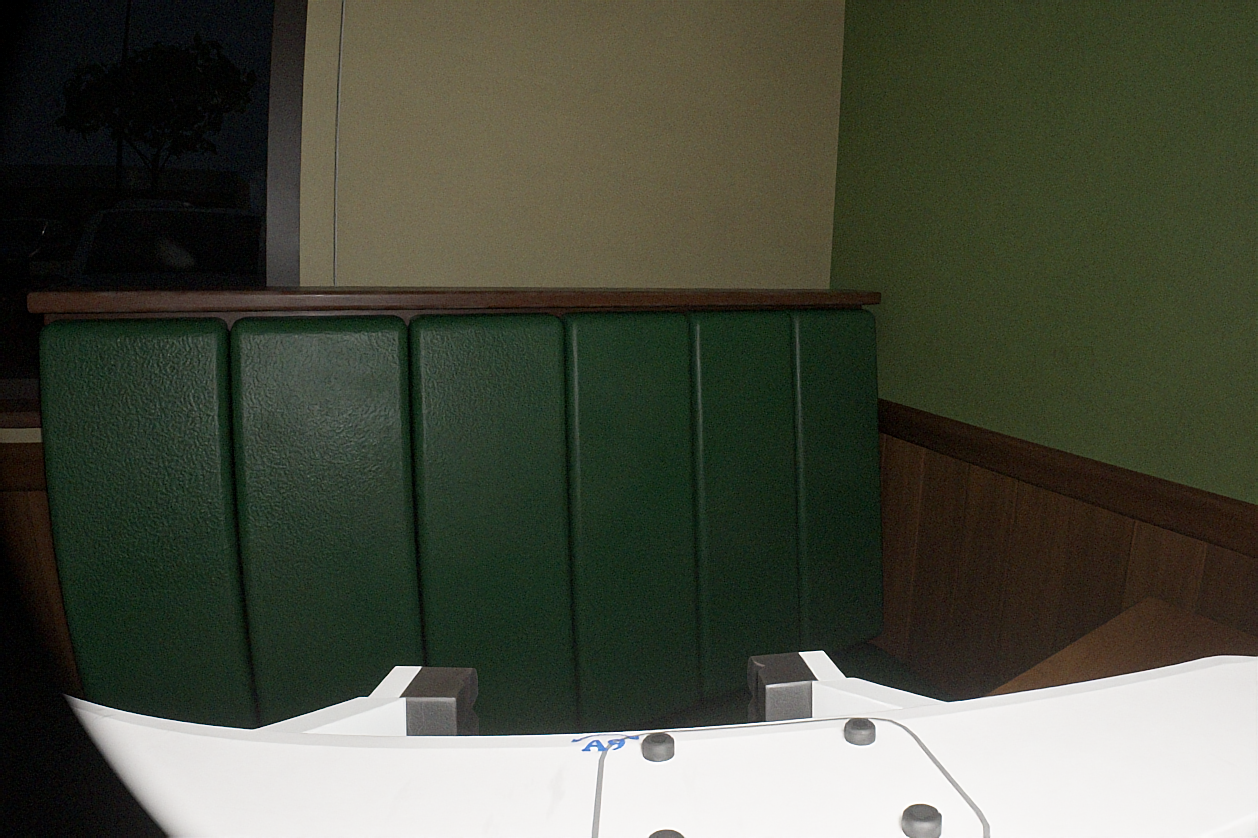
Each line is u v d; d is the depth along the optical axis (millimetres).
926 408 1108
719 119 1135
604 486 881
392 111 860
